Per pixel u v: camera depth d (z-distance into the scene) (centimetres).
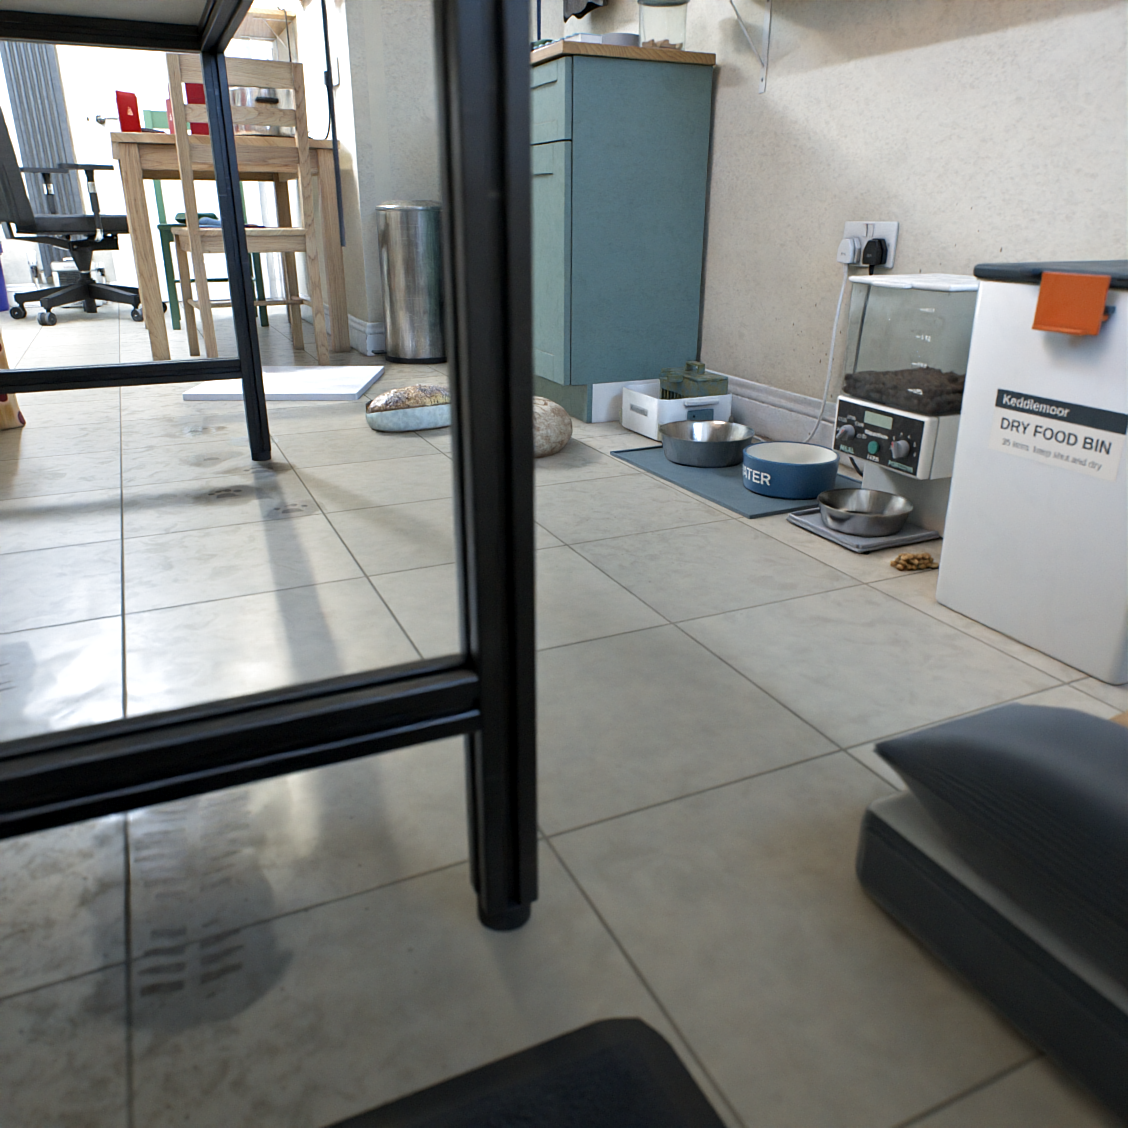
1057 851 53.9
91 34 158.2
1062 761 57.2
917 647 112.0
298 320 349.9
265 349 354.2
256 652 110.1
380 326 337.8
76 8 150.8
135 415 238.3
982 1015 60.5
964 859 62.6
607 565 137.8
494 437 53.6
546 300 228.4
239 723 53.3
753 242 213.0
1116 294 94.4
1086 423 99.9
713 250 227.9
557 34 286.2
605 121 207.0
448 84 48.2
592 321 222.3
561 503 167.2
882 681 103.8
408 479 181.9
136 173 300.0
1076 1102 54.6
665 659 108.8
